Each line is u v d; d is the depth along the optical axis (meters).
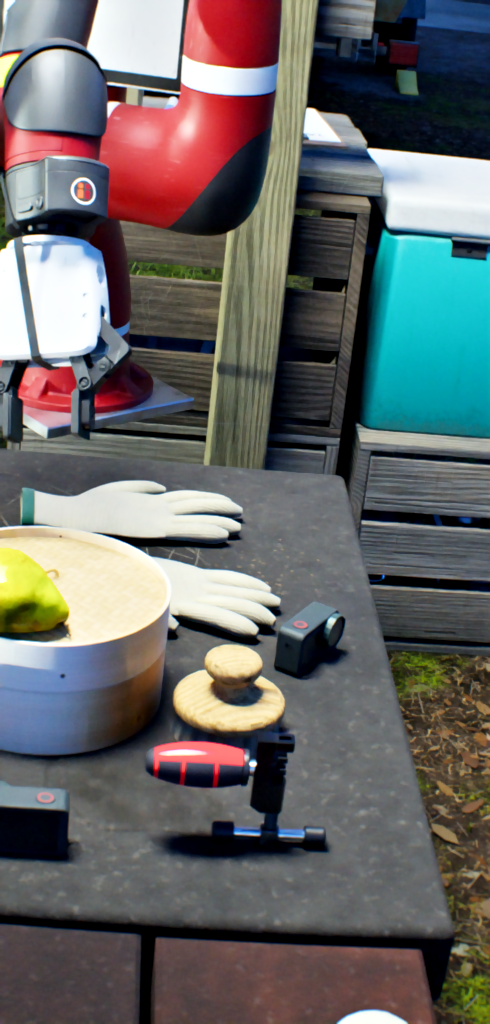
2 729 1.201
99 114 1.341
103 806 1.153
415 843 1.145
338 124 2.564
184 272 4.236
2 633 1.195
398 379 2.319
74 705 1.198
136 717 1.246
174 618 1.444
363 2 2.067
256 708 1.235
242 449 2.202
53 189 1.283
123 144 1.695
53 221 1.313
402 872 1.109
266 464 2.310
